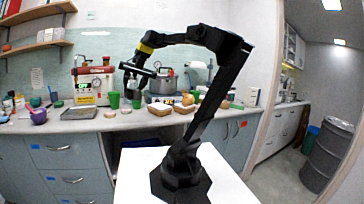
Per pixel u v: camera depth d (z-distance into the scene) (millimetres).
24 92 642
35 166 411
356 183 259
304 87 2064
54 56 729
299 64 1870
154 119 677
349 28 620
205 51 1320
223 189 373
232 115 882
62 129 455
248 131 1079
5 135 278
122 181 366
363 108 316
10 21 284
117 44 955
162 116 726
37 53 632
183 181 328
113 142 1044
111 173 690
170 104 919
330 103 1551
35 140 399
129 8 892
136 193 332
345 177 356
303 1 775
